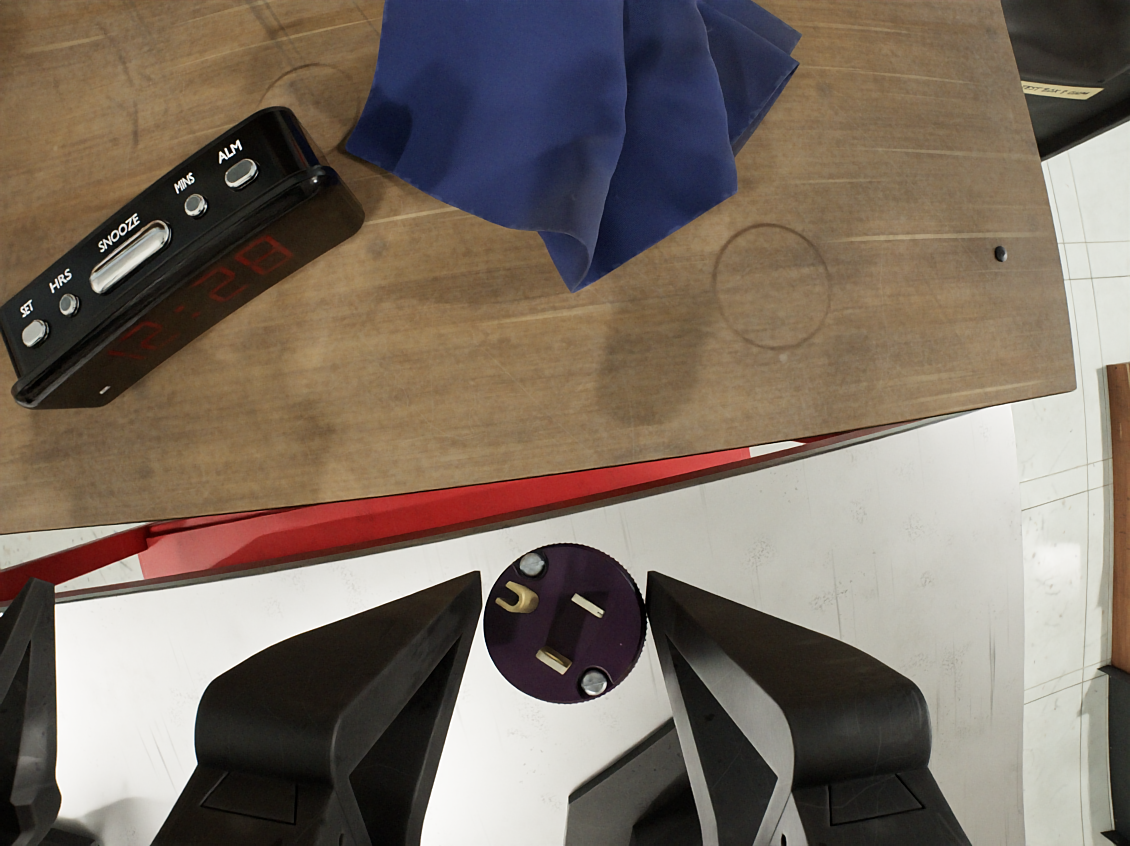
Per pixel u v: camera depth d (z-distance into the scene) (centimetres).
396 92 23.2
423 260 24.5
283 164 18.3
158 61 23.5
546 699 12.3
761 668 8.0
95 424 23.8
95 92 23.4
